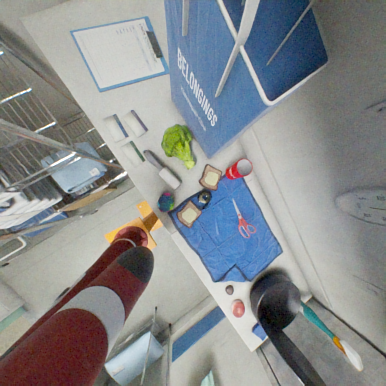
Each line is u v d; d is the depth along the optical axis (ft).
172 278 4.571
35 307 3.712
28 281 3.617
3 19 1.007
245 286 1.737
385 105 0.545
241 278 1.653
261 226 1.699
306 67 0.600
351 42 0.545
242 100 0.572
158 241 4.339
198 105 0.909
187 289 4.741
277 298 1.743
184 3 0.500
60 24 1.069
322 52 0.534
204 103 0.832
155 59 1.238
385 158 0.638
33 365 0.272
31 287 3.646
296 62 0.619
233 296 1.708
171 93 1.193
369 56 0.527
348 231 1.006
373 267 0.988
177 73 0.892
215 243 1.572
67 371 0.291
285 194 1.394
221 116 0.765
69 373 0.291
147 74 1.234
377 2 0.457
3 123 0.627
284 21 0.572
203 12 0.482
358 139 0.684
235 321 1.752
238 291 1.718
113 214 3.952
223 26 0.452
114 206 3.938
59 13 1.062
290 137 1.001
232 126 0.736
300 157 1.019
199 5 0.479
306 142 0.919
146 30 1.169
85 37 1.103
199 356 3.464
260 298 1.533
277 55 0.663
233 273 1.661
